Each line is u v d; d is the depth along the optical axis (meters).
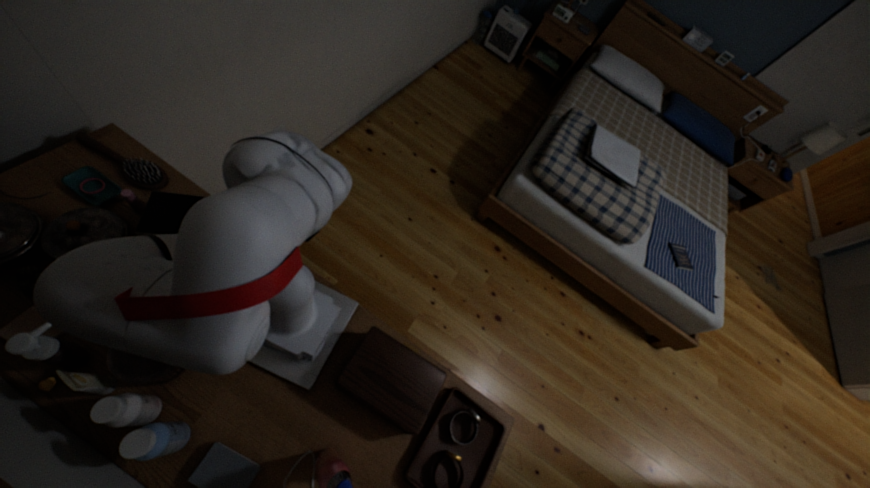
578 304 1.954
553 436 1.547
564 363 1.743
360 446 0.640
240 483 0.546
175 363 0.262
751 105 2.461
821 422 2.126
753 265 2.703
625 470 1.579
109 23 0.722
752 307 2.448
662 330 1.824
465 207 2.028
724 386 2.012
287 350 0.605
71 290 0.242
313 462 0.606
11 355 0.547
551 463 1.488
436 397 0.657
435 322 1.625
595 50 2.725
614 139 1.739
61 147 0.722
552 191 1.653
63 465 0.441
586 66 2.522
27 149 0.737
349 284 1.579
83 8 0.671
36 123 0.722
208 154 1.199
